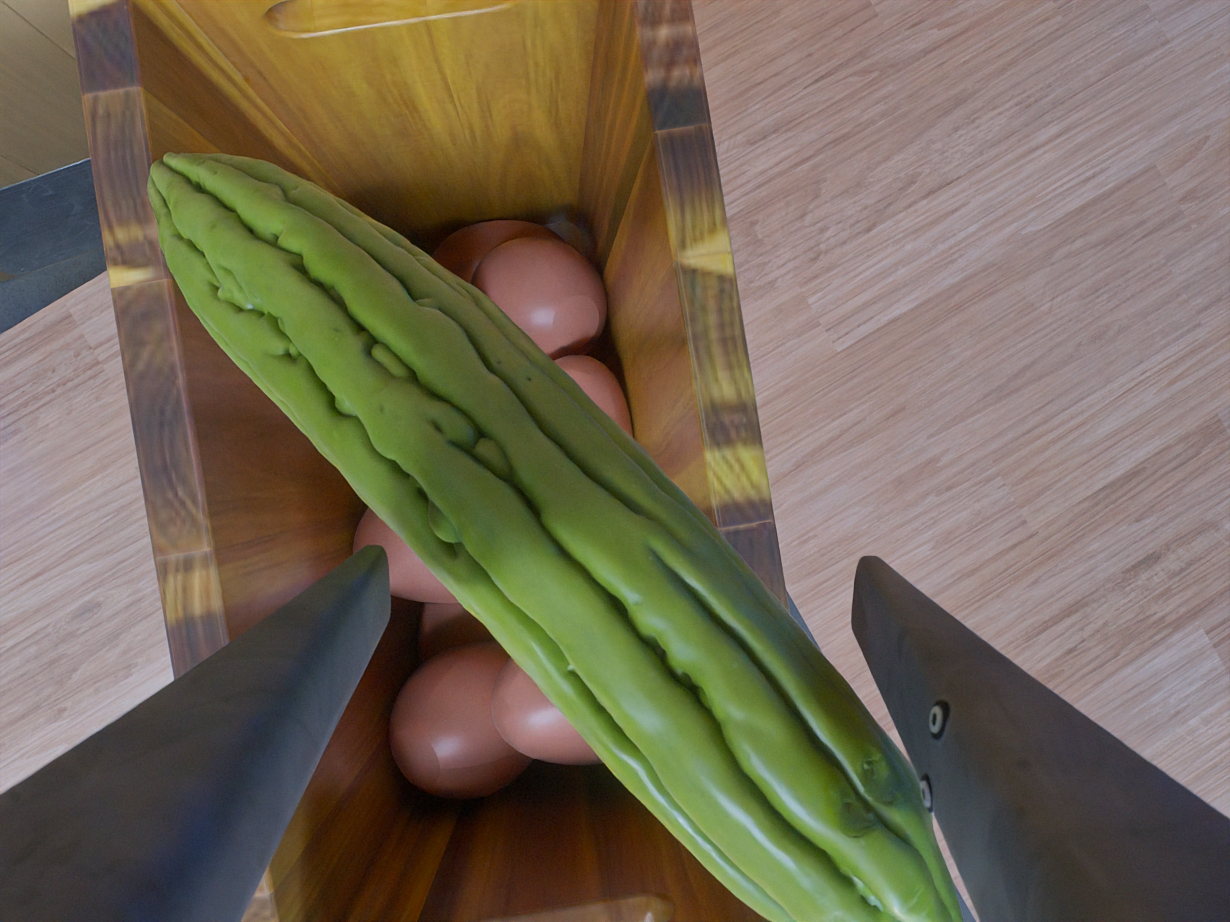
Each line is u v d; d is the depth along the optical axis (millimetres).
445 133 412
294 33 312
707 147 272
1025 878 88
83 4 263
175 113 285
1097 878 82
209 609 265
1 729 572
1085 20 606
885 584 144
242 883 96
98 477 575
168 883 82
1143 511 608
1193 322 610
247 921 266
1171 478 609
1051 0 605
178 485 265
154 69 274
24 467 573
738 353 273
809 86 597
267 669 114
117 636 576
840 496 598
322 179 433
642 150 294
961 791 104
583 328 456
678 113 272
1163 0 609
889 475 600
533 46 346
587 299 454
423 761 388
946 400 601
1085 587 606
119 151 264
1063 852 86
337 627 129
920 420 601
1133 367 608
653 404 364
